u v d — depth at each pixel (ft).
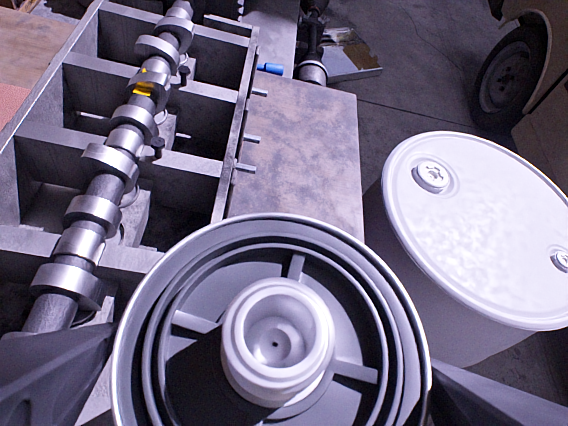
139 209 0.957
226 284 0.352
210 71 1.401
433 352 2.682
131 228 0.924
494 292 2.243
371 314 0.334
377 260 0.365
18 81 1.685
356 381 0.316
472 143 2.984
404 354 0.327
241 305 0.278
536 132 5.652
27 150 0.956
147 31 1.294
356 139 1.966
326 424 0.300
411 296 2.447
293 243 0.373
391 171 2.608
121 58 1.387
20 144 0.940
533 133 5.745
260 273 0.360
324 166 1.812
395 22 8.844
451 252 2.337
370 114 6.792
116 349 0.309
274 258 0.368
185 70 1.093
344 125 2.005
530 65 6.122
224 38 1.308
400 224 2.362
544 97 6.015
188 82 1.148
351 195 1.749
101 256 0.800
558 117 5.285
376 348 0.331
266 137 1.832
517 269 2.379
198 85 1.151
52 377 0.230
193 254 0.360
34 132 0.931
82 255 0.754
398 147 2.771
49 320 0.681
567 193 4.936
